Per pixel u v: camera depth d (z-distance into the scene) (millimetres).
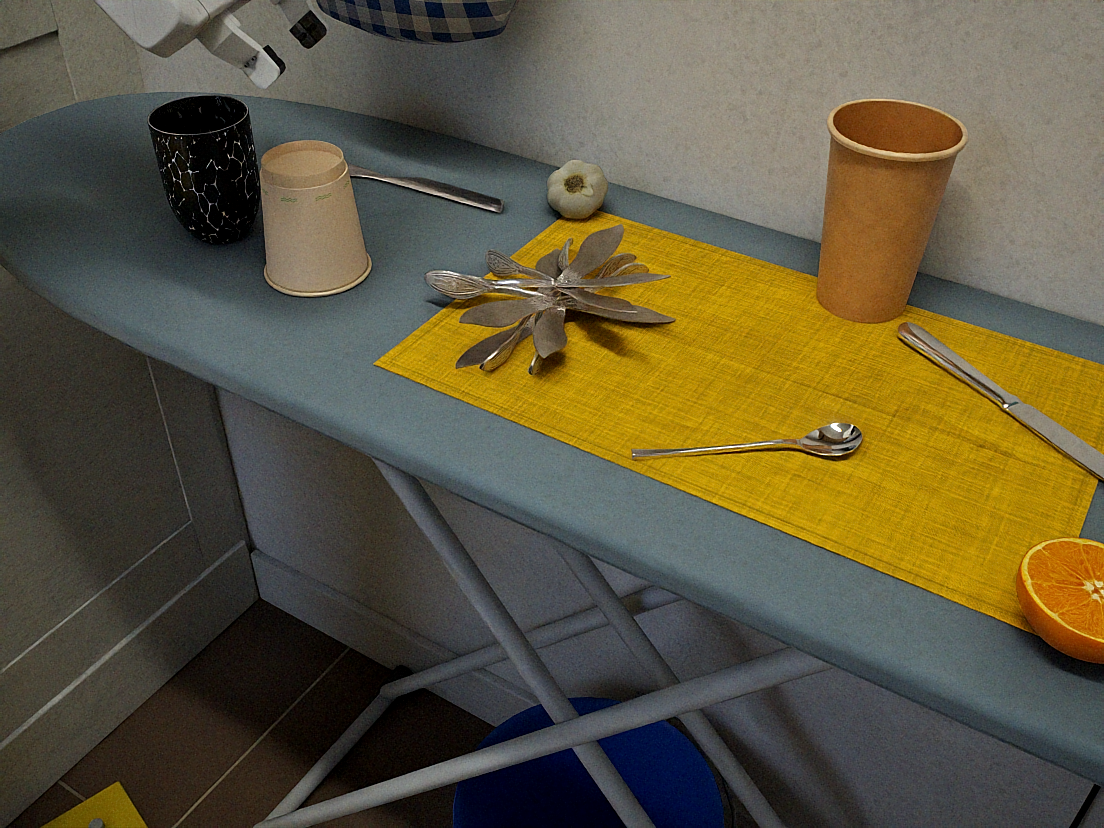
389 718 1560
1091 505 636
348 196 783
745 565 596
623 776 1326
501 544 1331
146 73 1215
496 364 727
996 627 564
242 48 647
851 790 1225
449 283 769
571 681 1409
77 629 1418
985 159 771
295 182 753
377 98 1050
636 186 944
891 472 655
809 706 1186
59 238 863
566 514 627
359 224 809
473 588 946
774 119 842
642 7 851
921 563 597
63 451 1307
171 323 772
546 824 1368
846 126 753
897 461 663
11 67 1085
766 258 848
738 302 798
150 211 898
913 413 699
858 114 753
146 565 1490
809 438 673
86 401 1312
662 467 657
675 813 1284
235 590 1668
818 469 657
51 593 1367
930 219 731
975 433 684
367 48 1023
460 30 823
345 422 692
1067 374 733
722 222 892
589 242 805
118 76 1188
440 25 818
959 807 1145
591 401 706
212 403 1503
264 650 1652
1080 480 651
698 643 1230
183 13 594
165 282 814
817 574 592
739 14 812
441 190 919
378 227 880
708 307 792
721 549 606
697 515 626
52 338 1239
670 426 687
